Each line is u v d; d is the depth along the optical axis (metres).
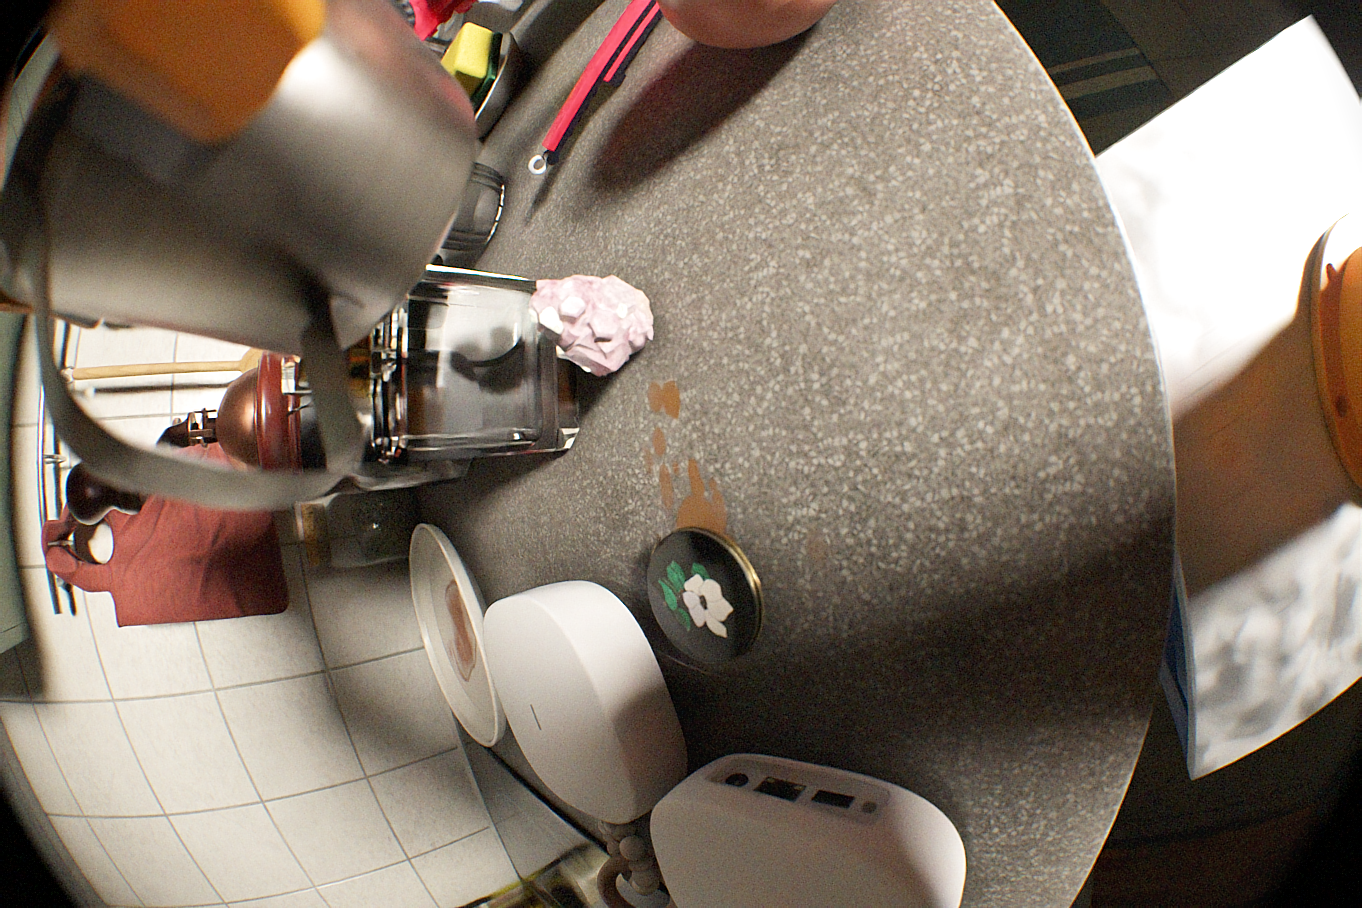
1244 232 0.063
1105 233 0.065
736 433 0.144
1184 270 0.091
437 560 0.370
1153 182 0.093
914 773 0.100
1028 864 0.066
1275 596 0.056
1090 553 0.073
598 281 0.147
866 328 0.112
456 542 0.340
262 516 0.297
